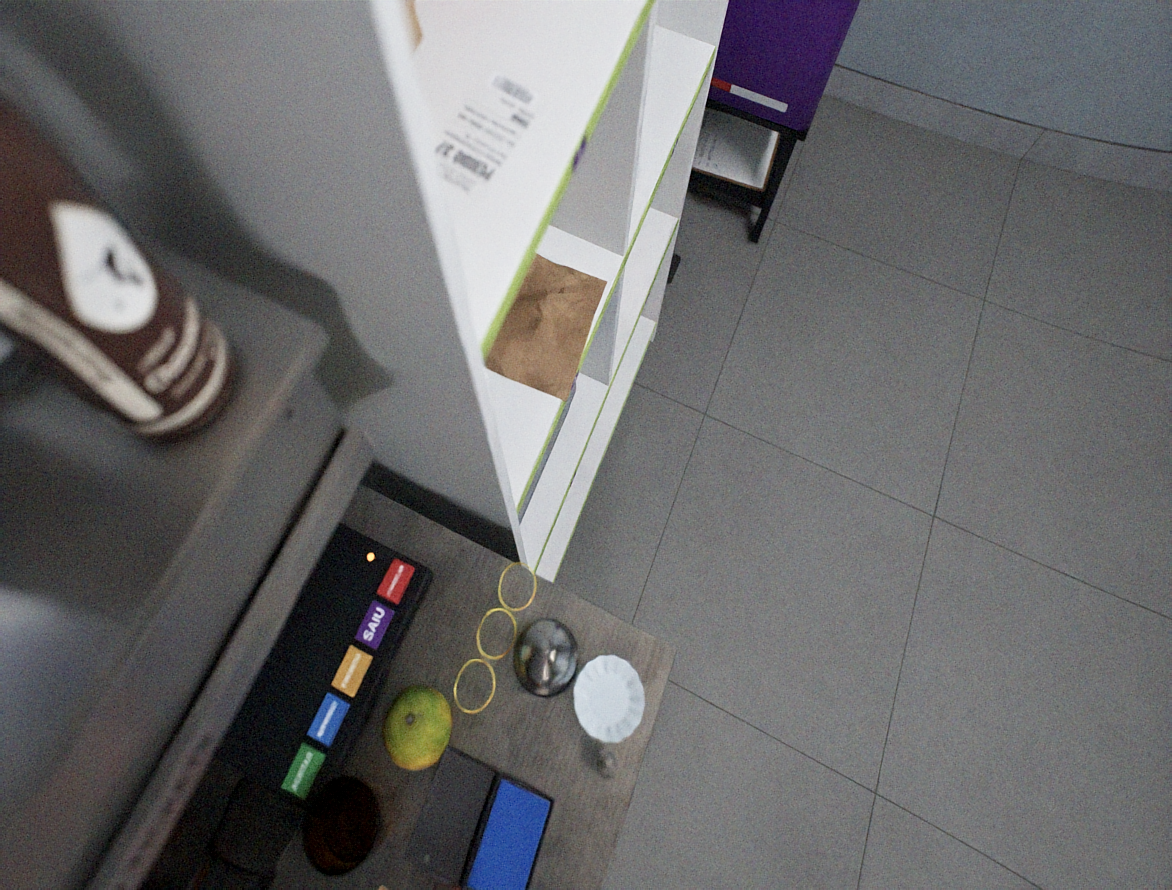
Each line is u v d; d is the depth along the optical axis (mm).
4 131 293
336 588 845
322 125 357
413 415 700
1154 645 1745
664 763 1638
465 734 815
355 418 815
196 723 468
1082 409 1953
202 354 418
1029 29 1975
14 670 398
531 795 781
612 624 858
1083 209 2176
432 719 765
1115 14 1905
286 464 483
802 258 2122
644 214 1073
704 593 1772
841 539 1824
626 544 1815
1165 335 2028
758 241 2144
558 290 1007
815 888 1558
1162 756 1666
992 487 1875
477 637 850
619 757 808
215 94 381
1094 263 2111
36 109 508
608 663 831
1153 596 1784
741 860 1573
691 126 1343
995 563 1806
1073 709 1691
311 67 324
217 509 429
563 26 651
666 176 1474
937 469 1891
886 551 1814
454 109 616
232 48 341
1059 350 2015
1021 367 1997
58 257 316
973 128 2224
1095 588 1788
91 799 419
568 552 1806
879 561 1805
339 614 834
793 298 2074
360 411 779
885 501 1860
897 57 2156
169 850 778
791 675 1707
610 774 774
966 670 1716
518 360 970
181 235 580
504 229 575
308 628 828
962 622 1755
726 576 1788
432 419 682
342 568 854
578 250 1049
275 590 498
